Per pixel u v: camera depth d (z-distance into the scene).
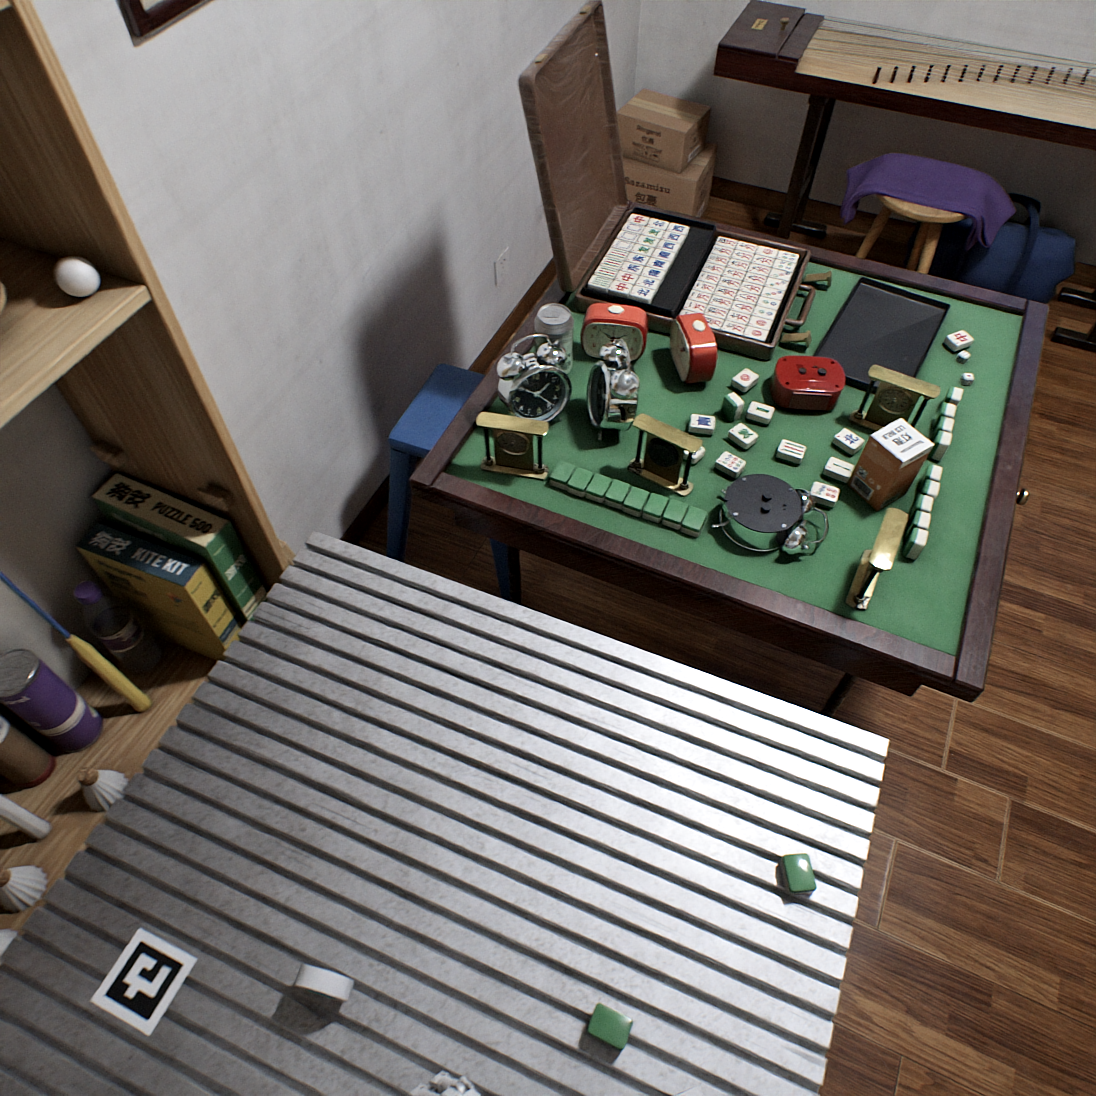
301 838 0.939
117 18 1.064
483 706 1.033
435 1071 0.817
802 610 1.148
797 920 0.885
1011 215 2.342
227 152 1.311
